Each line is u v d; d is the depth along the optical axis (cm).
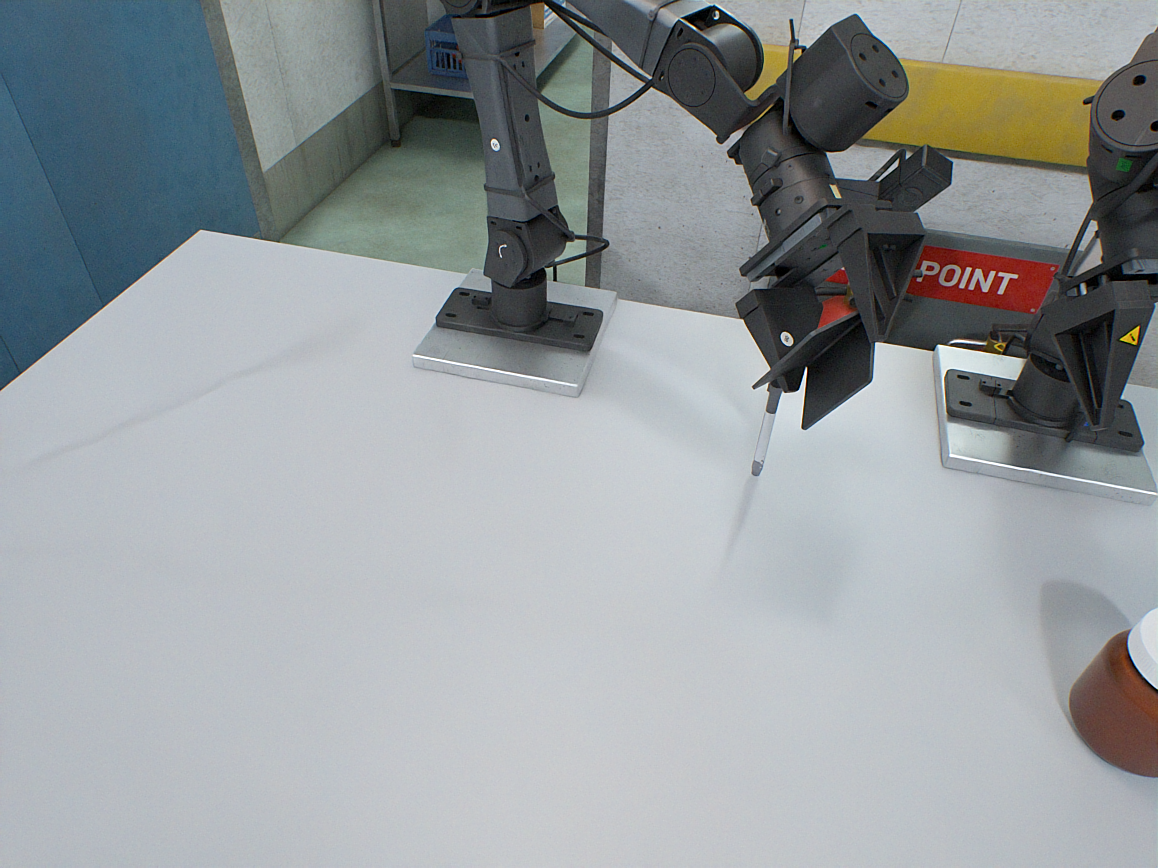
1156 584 73.1
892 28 151.6
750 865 54.9
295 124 276.8
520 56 76.9
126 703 62.4
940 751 61.1
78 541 73.8
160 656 65.4
